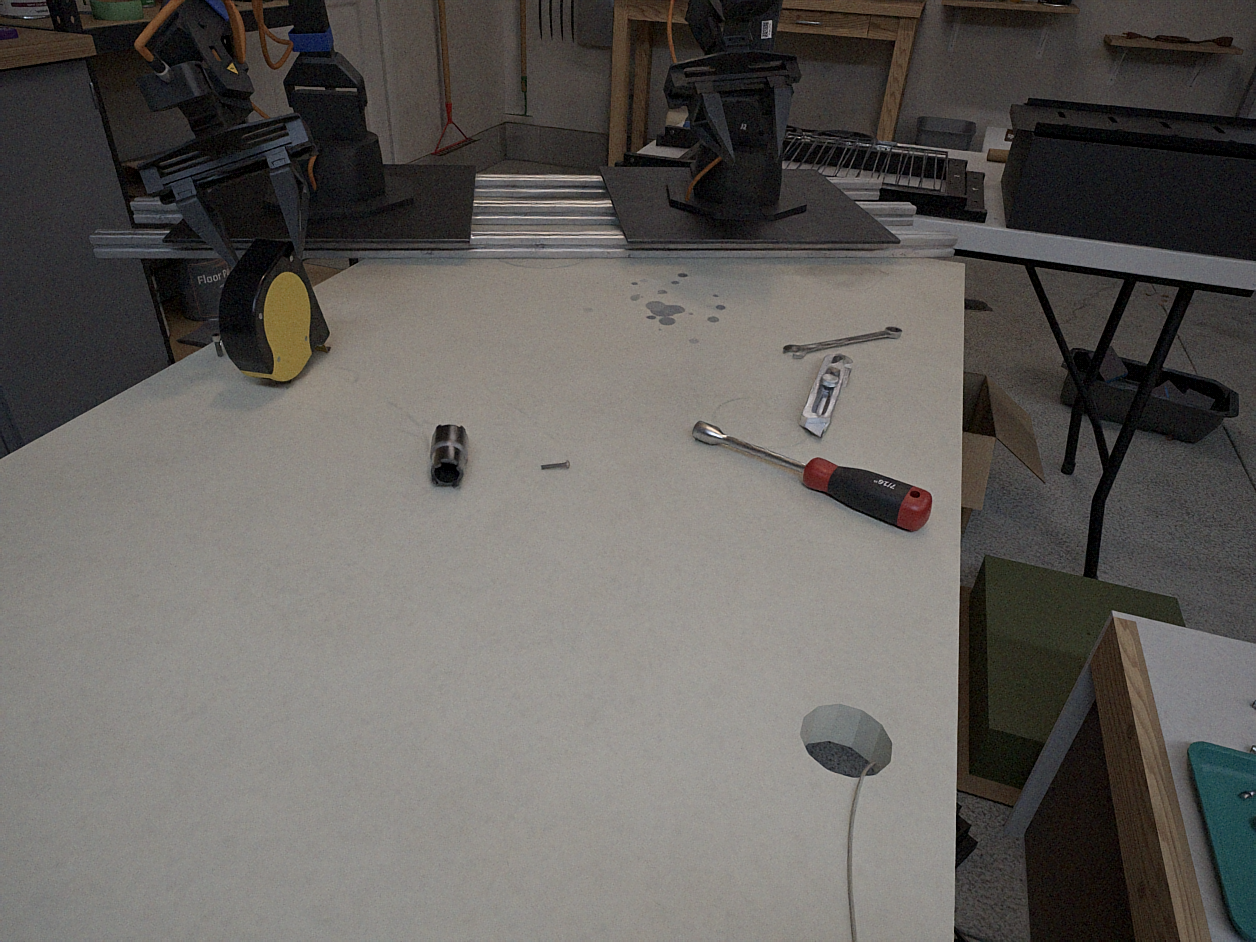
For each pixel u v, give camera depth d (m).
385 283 1.056
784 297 1.067
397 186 1.253
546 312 0.999
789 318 1.012
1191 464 2.262
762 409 0.823
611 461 0.735
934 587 0.612
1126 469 2.228
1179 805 0.835
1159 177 1.350
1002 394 2.051
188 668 0.521
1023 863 1.276
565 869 0.422
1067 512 2.053
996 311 3.109
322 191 1.162
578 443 0.758
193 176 0.757
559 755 0.478
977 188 1.599
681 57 4.119
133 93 2.409
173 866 0.415
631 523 0.662
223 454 0.721
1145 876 0.813
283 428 0.760
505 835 0.436
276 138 0.782
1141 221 1.390
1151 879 0.800
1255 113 3.478
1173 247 1.394
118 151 2.404
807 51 3.922
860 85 3.921
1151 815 0.831
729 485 0.711
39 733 0.477
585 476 0.714
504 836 0.435
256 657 0.531
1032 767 1.346
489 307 1.005
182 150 0.743
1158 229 1.388
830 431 0.792
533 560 0.620
